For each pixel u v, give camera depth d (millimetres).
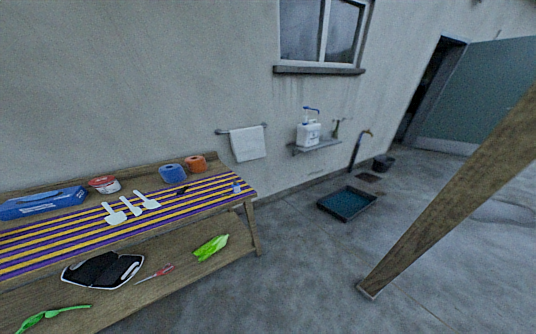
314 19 2438
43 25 618
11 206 704
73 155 851
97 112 813
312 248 1396
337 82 1508
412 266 1240
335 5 2086
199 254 1166
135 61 788
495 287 1102
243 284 1154
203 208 747
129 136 929
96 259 1042
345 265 1259
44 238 615
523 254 1305
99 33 692
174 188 901
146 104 894
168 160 1080
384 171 2503
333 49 2400
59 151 817
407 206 1840
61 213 739
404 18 1515
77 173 898
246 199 837
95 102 792
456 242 1416
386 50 1614
